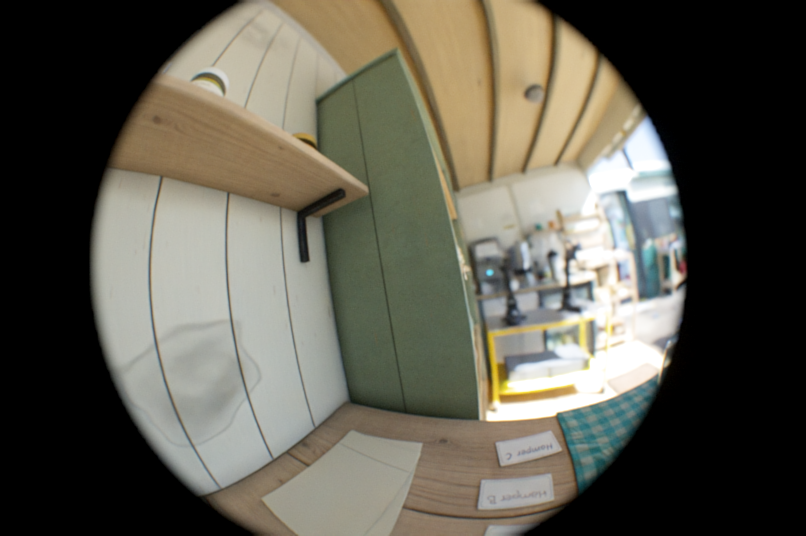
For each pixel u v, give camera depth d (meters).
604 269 1.410
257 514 0.085
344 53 0.667
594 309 0.919
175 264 0.172
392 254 0.377
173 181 0.170
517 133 1.342
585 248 1.637
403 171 0.369
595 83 0.546
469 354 0.302
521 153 1.632
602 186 1.937
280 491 0.141
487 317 1.552
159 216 0.153
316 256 0.425
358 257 0.417
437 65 0.782
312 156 0.237
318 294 0.408
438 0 0.384
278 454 0.218
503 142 1.476
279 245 0.339
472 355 0.299
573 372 0.957
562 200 1.764
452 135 1.390
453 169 1.825
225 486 0.111
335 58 0.686
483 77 0.840
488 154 1.661
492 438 0.215
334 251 0.452
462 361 0.307
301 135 0.305
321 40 0.566
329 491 0.155
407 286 0.360
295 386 0.300
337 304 0.444
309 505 0.126
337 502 0.137
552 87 0.759
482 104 1.064
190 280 0.189
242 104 0.272
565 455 0.120
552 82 0.718
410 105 0.363
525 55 0.613
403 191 0.368
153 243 0.145
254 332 0.261
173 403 0.123
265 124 0.168
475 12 0.420
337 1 0.370
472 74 0.828
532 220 1.949
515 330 1.130
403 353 0.361
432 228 0.340
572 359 1.003
